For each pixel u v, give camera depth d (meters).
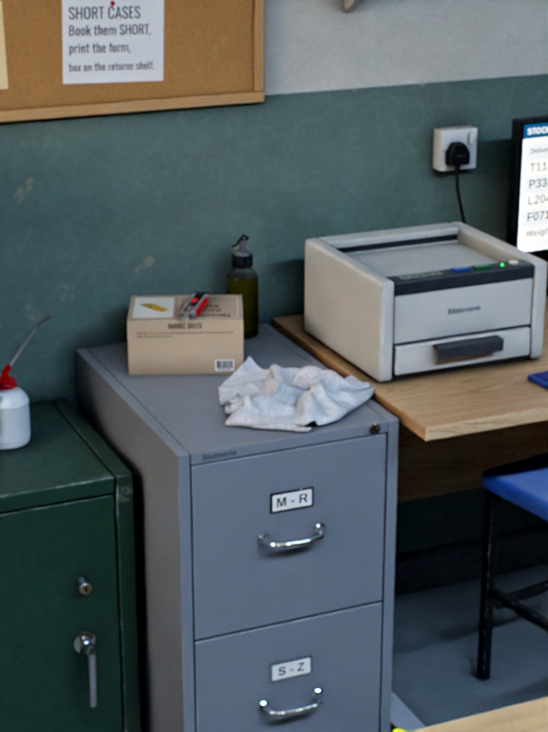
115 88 3.014
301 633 2.860
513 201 3.287
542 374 2.950
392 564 2.895
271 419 2.755
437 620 3.578
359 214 3.331
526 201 3.290
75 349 3.156
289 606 2.831
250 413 2.764
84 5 2.939
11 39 2.905
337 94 3.223
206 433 2.736
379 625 2.927
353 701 2.958
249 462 2.703
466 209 3.434
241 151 3.176
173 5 3.010
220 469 2.684
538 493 3.078
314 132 3.229
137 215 3.128
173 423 2.780
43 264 3.081
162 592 2.829
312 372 2.917
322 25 3.162
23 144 2.990
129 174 3.095
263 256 3.270
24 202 3.026
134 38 2.998
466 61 3.320
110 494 2.825
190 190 3.158
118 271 3.149
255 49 3.100
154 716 2.985
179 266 3.200
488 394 2.888
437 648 3.460
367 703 2.973
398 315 2.905
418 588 3.706
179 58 3.047
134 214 3.125
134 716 2.987
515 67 3.373
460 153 3.312
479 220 3.456
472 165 3.362
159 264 3.180
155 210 3.141
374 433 2.784
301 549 2.803
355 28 3.193
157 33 3.013
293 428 2.737
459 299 2.948
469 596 3.686
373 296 2.899
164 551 2.784
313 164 3.250
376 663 2.952
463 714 3.210
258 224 3.242
